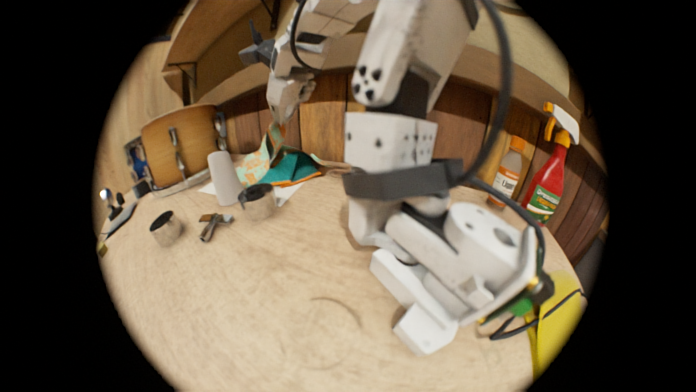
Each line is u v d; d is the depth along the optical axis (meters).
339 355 0.061
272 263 0.117
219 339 0.051
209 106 0.236
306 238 0.147
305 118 0.333
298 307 0.087
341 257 0.129
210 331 0.053
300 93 0.182
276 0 0.143
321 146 0.359
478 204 0.212
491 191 0.055
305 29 0.080
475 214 0.060
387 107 0.066
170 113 0.141
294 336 0.069
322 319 0.082
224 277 0.095
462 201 0.219
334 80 0.265
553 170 0.104
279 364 0.050
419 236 0.073
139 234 0.092
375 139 0.064
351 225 0.112
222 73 0.323
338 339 0.070
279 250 0.130
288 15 0.182
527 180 0.202
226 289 0.086
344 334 0.073
